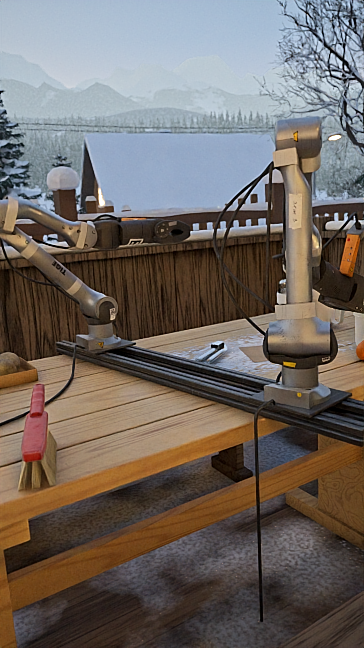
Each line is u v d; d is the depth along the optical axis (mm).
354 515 1769
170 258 2314
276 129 890
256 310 2620
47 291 2038
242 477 2183
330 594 1558
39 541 1898
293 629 1438
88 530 1946
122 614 1528
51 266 1310
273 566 1693
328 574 1642
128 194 33971
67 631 1478
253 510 2012
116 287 2192
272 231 2545
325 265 1117
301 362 920
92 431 950
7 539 765
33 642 1446
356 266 2497
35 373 1260
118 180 34224
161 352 1338
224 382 1146
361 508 1737
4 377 1221
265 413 962
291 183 901
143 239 1433
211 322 2483
